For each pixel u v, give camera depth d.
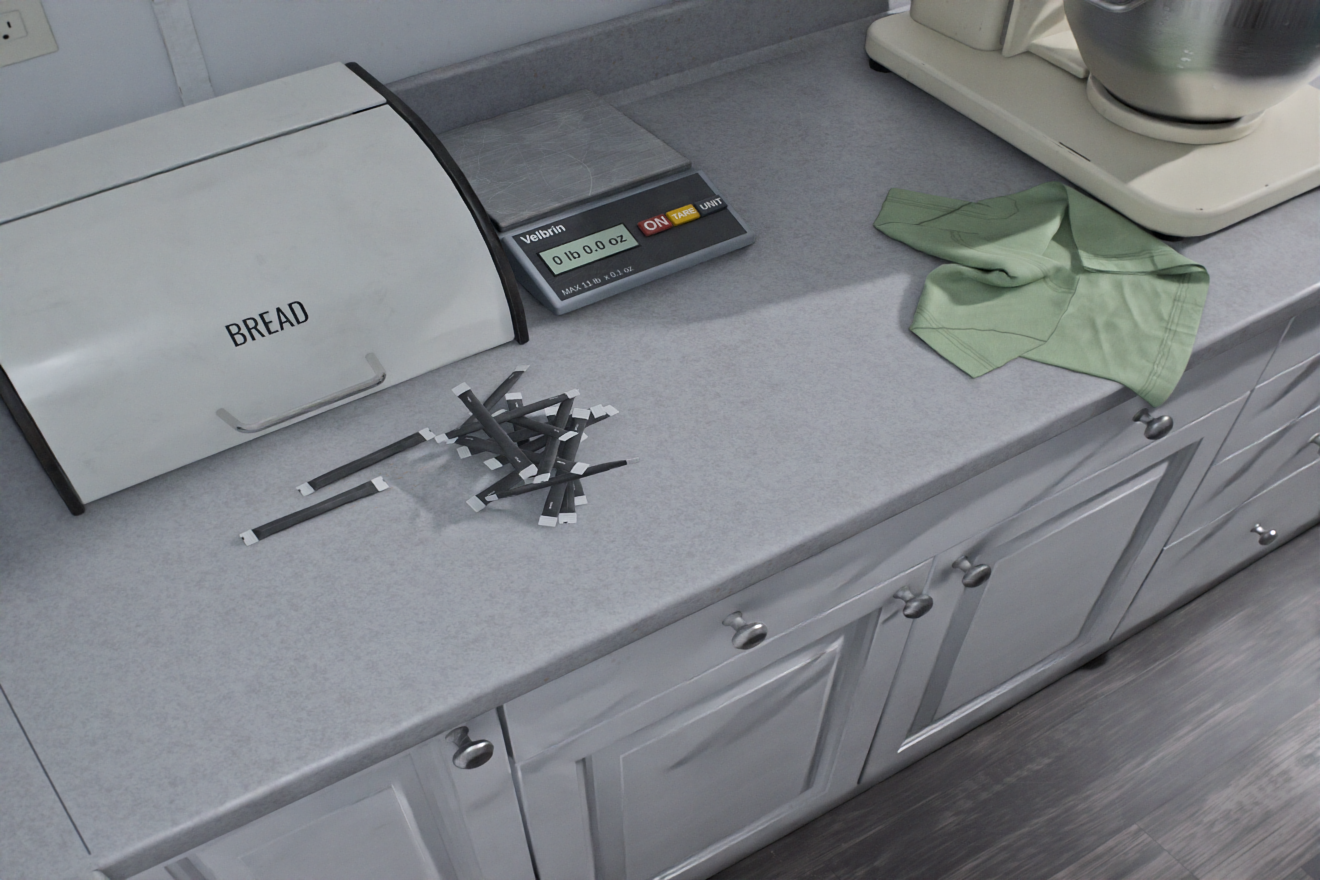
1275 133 1.302
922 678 1.480
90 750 0.861
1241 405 1.397
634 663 1.047
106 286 0.970
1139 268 1.213
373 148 1.065
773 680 1.238
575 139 1.259
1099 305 1.180
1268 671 1.925
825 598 1.158
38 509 1.009
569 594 0.956
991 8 1.360
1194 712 1.877
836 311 1.174
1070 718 1.872
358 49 1.224
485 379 1.112
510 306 1.110
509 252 1.165
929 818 1.763
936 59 1.391
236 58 1.162
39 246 0.972
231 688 0.897
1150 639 1.968
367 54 1.233
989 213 1.273
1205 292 1.193
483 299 1.094
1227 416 1.398
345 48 1.216
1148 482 1.413
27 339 0.945
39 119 1.101
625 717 1.116
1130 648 1.957
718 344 1.143
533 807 1.155
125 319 0.971
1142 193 1.225
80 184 1.015
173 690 0.895
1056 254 1.230
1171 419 1.229
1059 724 1.866
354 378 1.069
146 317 0.976
